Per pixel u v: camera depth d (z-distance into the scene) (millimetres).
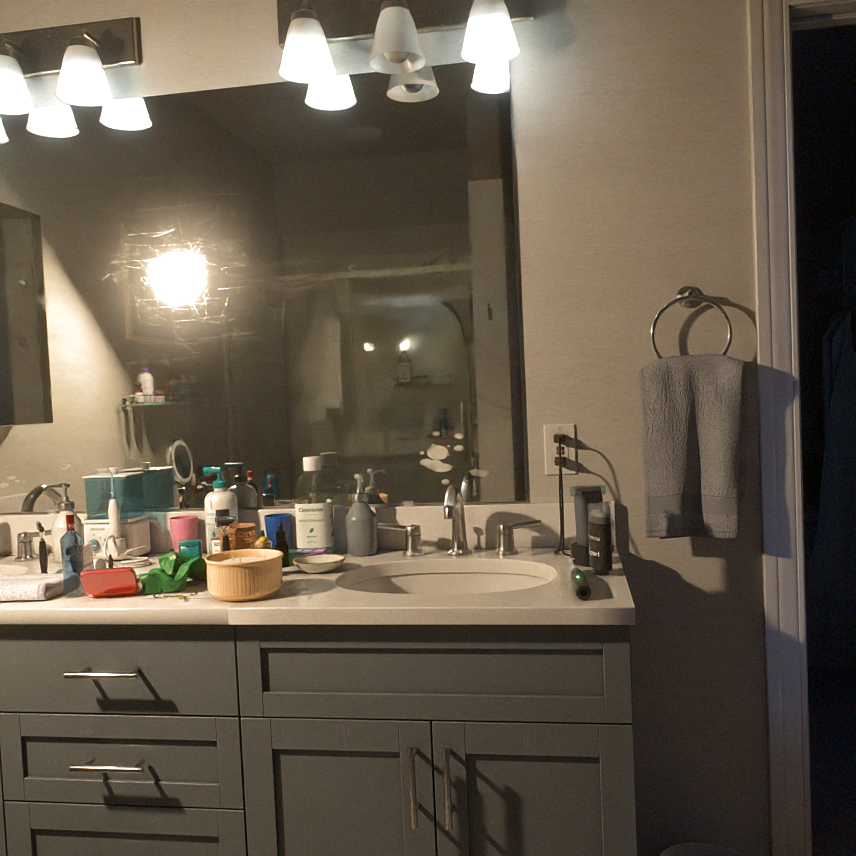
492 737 1422
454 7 1880
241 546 1752
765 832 1881
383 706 1450
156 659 1513
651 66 1841
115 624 1498
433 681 1441
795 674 1843
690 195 1841
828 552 3746
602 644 1385
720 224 1834
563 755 1404
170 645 1507
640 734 1915
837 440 3734
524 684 1417
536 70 1880
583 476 1907
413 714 1442
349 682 1466
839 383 3750
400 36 1777
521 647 1406
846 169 5130
